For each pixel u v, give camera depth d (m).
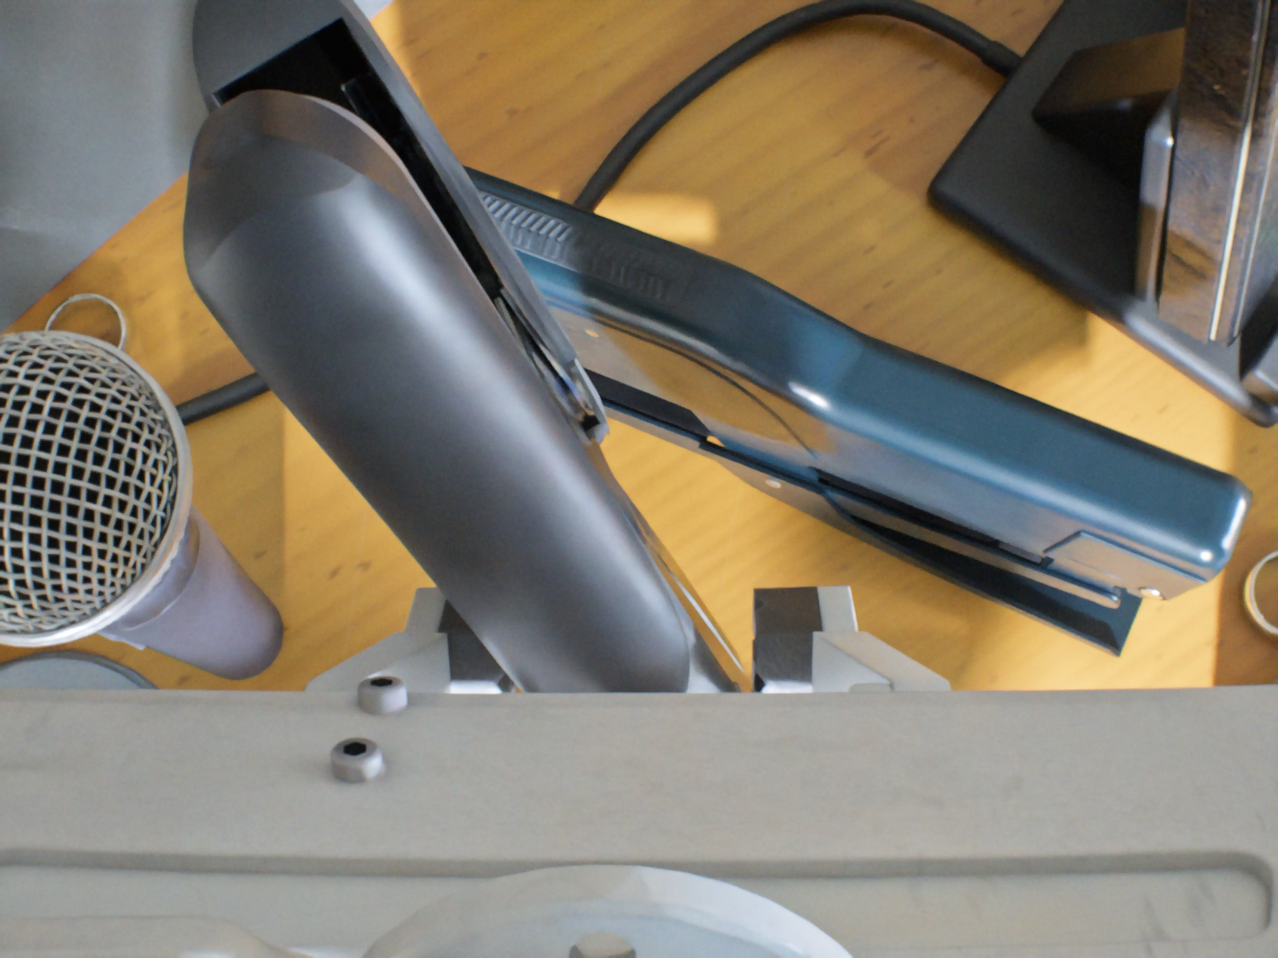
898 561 0.425
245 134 0.204
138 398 0.283
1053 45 0.443
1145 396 0.433
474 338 0.221
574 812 0.210
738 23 0.460
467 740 0.224
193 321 0.445
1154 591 0.358
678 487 0.431
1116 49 0.424
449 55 0.460
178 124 0.458
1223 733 0.221
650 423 0.417
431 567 0.242
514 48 0.460
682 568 0.426
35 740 0.224
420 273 0.213
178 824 0.208
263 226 0.200
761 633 0.267
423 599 0.277
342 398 0.215
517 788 0.215
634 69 0.458
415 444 0.223
